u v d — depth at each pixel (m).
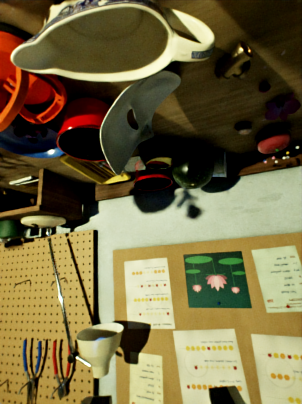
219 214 0.615
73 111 0.331
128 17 0.230
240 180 0.620
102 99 0.359
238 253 0.564
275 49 0.294
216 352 0.524
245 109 0.419
